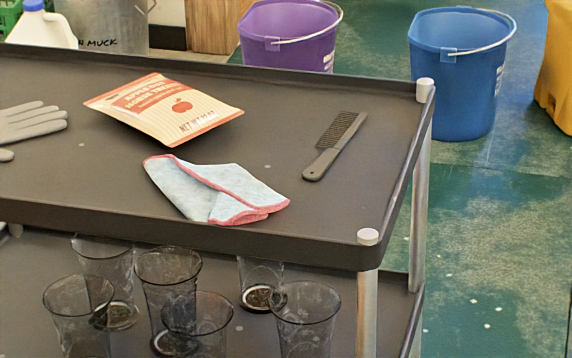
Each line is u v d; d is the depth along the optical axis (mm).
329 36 3300
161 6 3863
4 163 1556
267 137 1599
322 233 1384
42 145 1597
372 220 1406
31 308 1847
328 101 1690
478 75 3185
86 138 1611
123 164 1544
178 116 1589
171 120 1581
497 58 3194
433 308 2631
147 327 1796
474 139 3317
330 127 1619
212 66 1769
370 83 1708
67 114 1677
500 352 2488
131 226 1402
